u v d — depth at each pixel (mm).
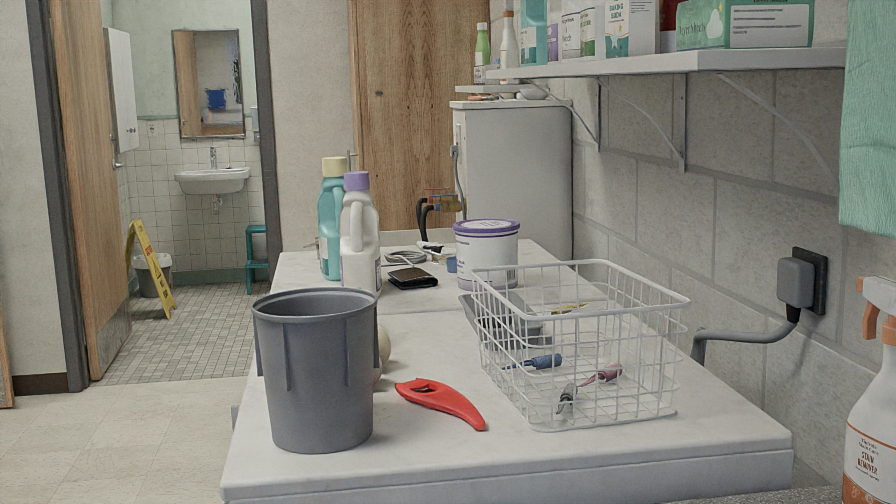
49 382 4195
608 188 2177
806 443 1304
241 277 6550
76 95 4241
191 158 6350
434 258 2114
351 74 3924
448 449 1042
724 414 1121
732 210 1509
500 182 2459
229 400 4050
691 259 1696
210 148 6272
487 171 2449
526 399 1089
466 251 1790
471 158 2436
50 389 4202
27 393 4189
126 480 3240
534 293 1791
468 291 1807
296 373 1014
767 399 1419
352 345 1026
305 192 4205
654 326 1914
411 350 1434
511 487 1017
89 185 4399
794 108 1287
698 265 1665
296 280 1980
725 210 1536
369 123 3571
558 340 1463
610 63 1286
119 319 4907
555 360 1307
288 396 1026
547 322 1574
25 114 3968
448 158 3641
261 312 1080
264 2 4013
